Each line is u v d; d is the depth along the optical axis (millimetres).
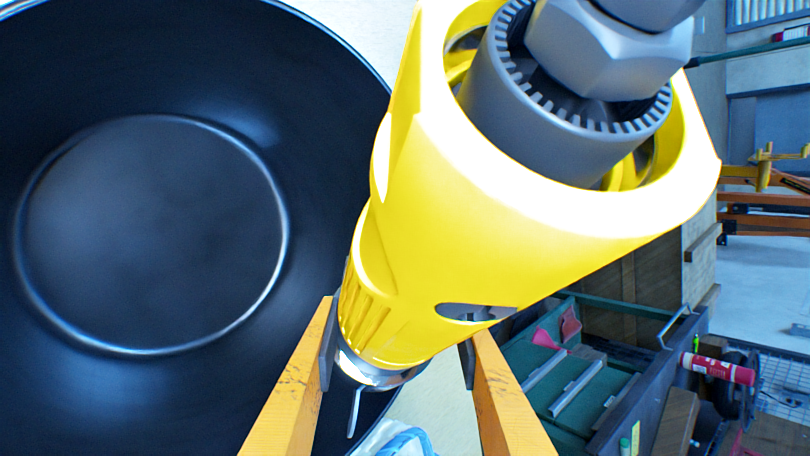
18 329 312
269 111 387
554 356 1789
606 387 1582
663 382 1594
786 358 2444
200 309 441
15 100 234
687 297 2355
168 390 366
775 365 2386
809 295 3023
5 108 232
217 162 443
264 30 276
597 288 2659
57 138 339
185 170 423
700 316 1899
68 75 254
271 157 462
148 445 296
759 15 4808
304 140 410
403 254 59
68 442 262
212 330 450
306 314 436
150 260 407
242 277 468
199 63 311
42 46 211
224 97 374
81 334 374
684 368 1772
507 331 2366
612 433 1303
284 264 495
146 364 396
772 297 3085
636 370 2251
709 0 4545
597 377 1648
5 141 262
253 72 328
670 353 1661
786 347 2491
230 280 459
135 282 400
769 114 5096
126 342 398
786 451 1694
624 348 2900
